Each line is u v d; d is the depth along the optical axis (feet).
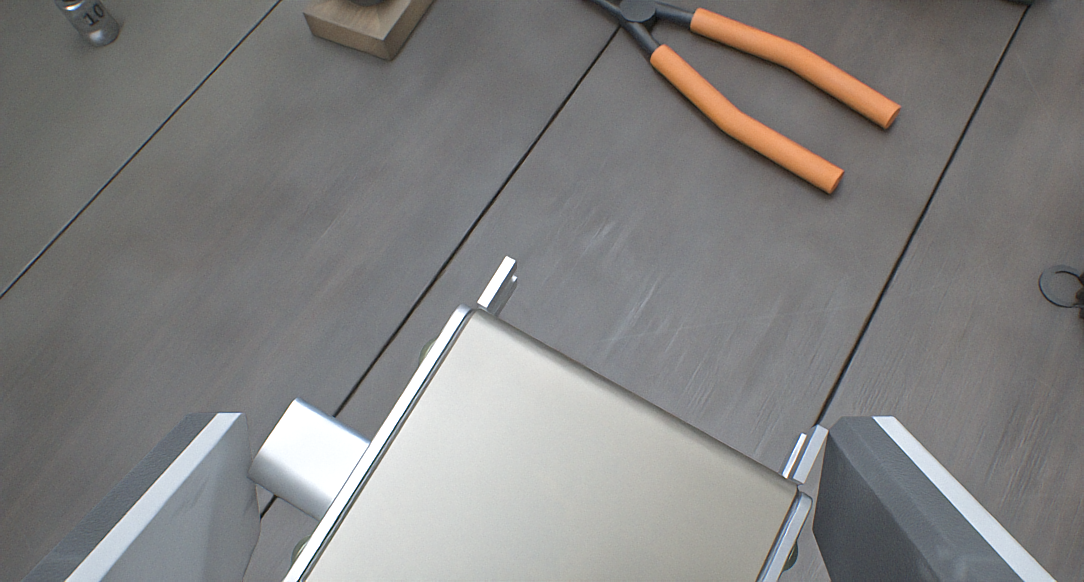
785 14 1.373
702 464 0.337
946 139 1.249
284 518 1.081
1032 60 1.298
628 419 0.342
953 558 0.273
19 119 1.400
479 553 0.324
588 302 1.179
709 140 1.280
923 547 0.286
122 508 0.292
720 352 1.133
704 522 0.330
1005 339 1.111
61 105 1.406
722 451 0.340
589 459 0.337
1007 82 1.284
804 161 1.209
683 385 1.117
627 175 1.264
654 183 1.254
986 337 1.114
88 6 1.389
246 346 1.190
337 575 0.320
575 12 1.409
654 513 0.331
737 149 1.269
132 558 0.272
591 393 0.345
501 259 1.219
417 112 1.344
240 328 1.203
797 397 1.099
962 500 0.307
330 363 1.169
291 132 1.346
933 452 1.056
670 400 1.110
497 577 0.321
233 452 0.362
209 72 1.414
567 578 0.322
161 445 0.339
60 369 1.196
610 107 1.320
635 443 0.339
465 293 1.200
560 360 0.350
